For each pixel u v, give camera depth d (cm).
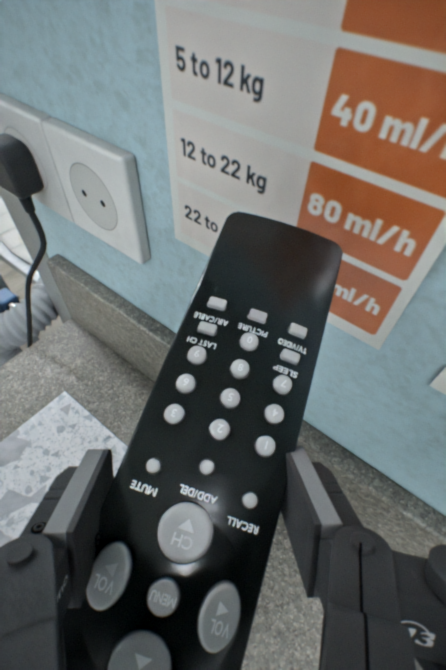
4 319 54.2
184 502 10.4
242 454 11.1
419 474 24.7
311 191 16.4
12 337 54.3
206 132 18.0
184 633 9.3
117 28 17.9
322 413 27.6
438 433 21.2
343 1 11.6
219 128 17.4
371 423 24.6
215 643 9.2
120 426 39.3
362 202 15.2
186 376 11.7
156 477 10.7
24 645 5.3
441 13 10.4
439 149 12.4
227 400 11.4
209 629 9.3
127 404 40.9
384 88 12.3
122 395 41.6
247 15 13.6
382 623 5.8
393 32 11.3
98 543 10.0
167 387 11.8
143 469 10.8
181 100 17.8
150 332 34.7
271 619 29.5
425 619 7.2
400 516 26.1
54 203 31.6
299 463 10.9
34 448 37.4
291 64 13.7
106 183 24.6
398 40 11.3
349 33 12.0
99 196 26.2
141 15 16.6
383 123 13.0
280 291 13.4
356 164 14.4
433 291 16.0
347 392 24.1
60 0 19.0
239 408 11.6
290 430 11.7
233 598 9.6
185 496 10.5
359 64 12.3
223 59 15.2
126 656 8.9
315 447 28.2
